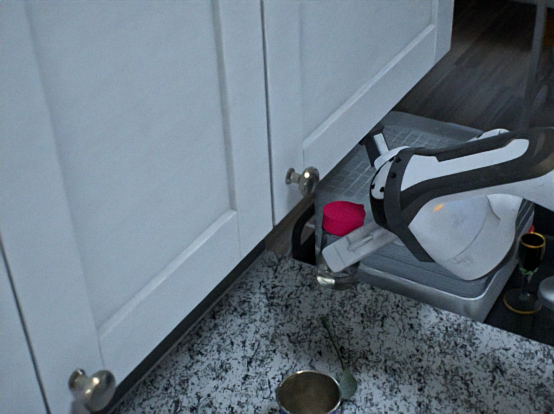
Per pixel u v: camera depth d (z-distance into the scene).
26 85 0.504
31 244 0.545
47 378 0.595
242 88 0.715
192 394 1.286
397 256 1.595
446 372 1.299
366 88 0.946
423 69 1.080
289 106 0.796
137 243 0.659
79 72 0.552
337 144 0.914
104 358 0.649
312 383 1.182
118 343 0.659
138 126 0.620
